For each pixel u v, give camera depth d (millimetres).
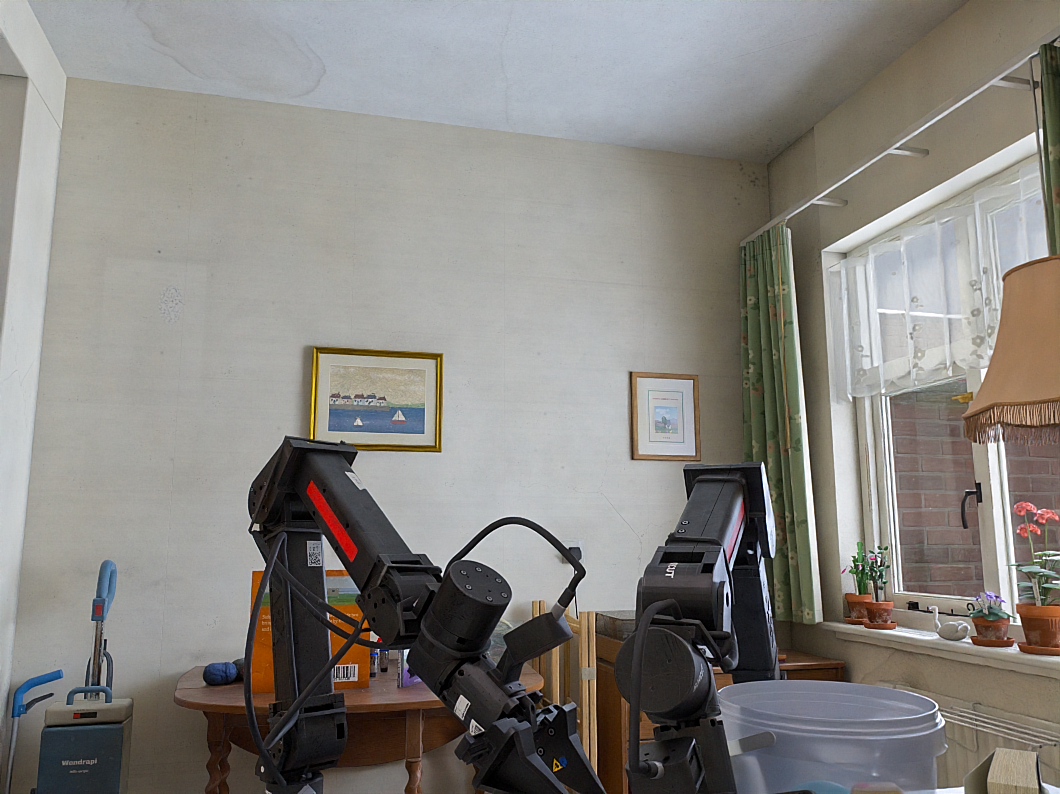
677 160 3418
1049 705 2099
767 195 3503
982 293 2541
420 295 3053
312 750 886
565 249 3229
